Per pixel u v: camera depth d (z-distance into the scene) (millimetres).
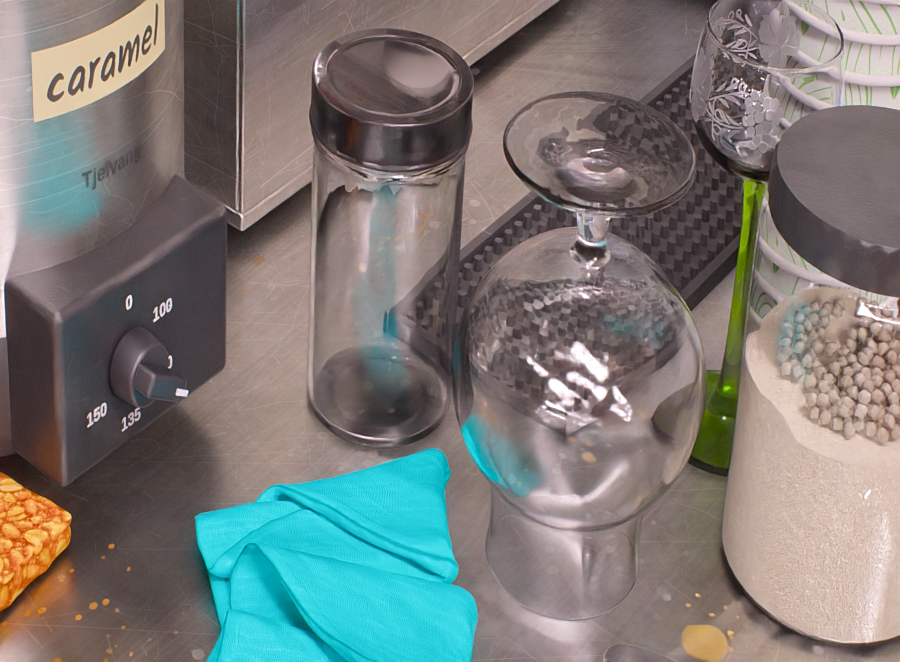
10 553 830
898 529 825
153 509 881
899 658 849
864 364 846
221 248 896
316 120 872
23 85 807
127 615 832
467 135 879
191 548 865
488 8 1166
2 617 826
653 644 844
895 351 851
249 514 862
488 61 1193
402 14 1092
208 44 998
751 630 855
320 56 886
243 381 952
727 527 877
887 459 815
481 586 861
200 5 993
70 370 837
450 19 1134
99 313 841
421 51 898
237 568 836
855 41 899
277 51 1006
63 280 840
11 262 837
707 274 1031
